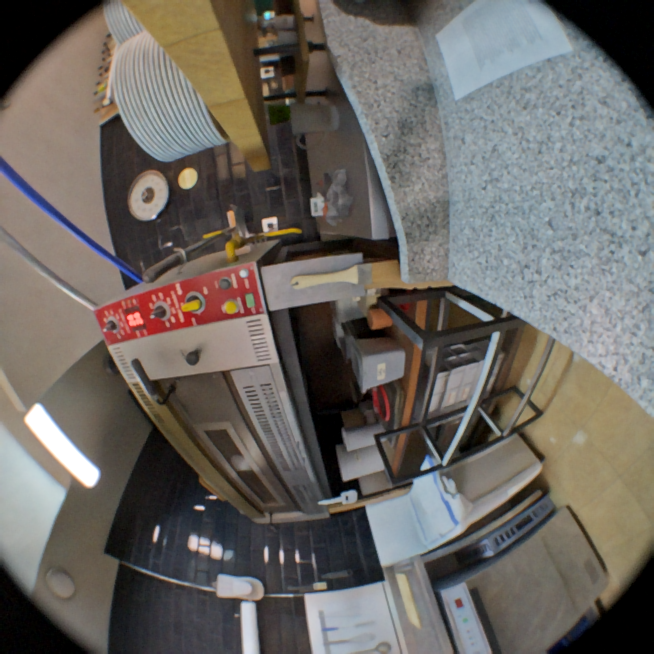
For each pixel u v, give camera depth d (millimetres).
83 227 774
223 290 434
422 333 417
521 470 678
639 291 57
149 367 486
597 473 338
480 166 226
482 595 292
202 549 885
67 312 706
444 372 882
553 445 658
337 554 906
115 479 1128
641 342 59
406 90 220
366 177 346
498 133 162
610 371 98
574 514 372
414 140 270
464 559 692
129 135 743
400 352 825
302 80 278
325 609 652
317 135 671
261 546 963
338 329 1240
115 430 1356
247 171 1085
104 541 652
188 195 1079
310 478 823
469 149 229
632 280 64
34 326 467
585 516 300
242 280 431
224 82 124
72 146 449
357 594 734
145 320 431
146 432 1789
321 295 493
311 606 675
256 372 532
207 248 1264
